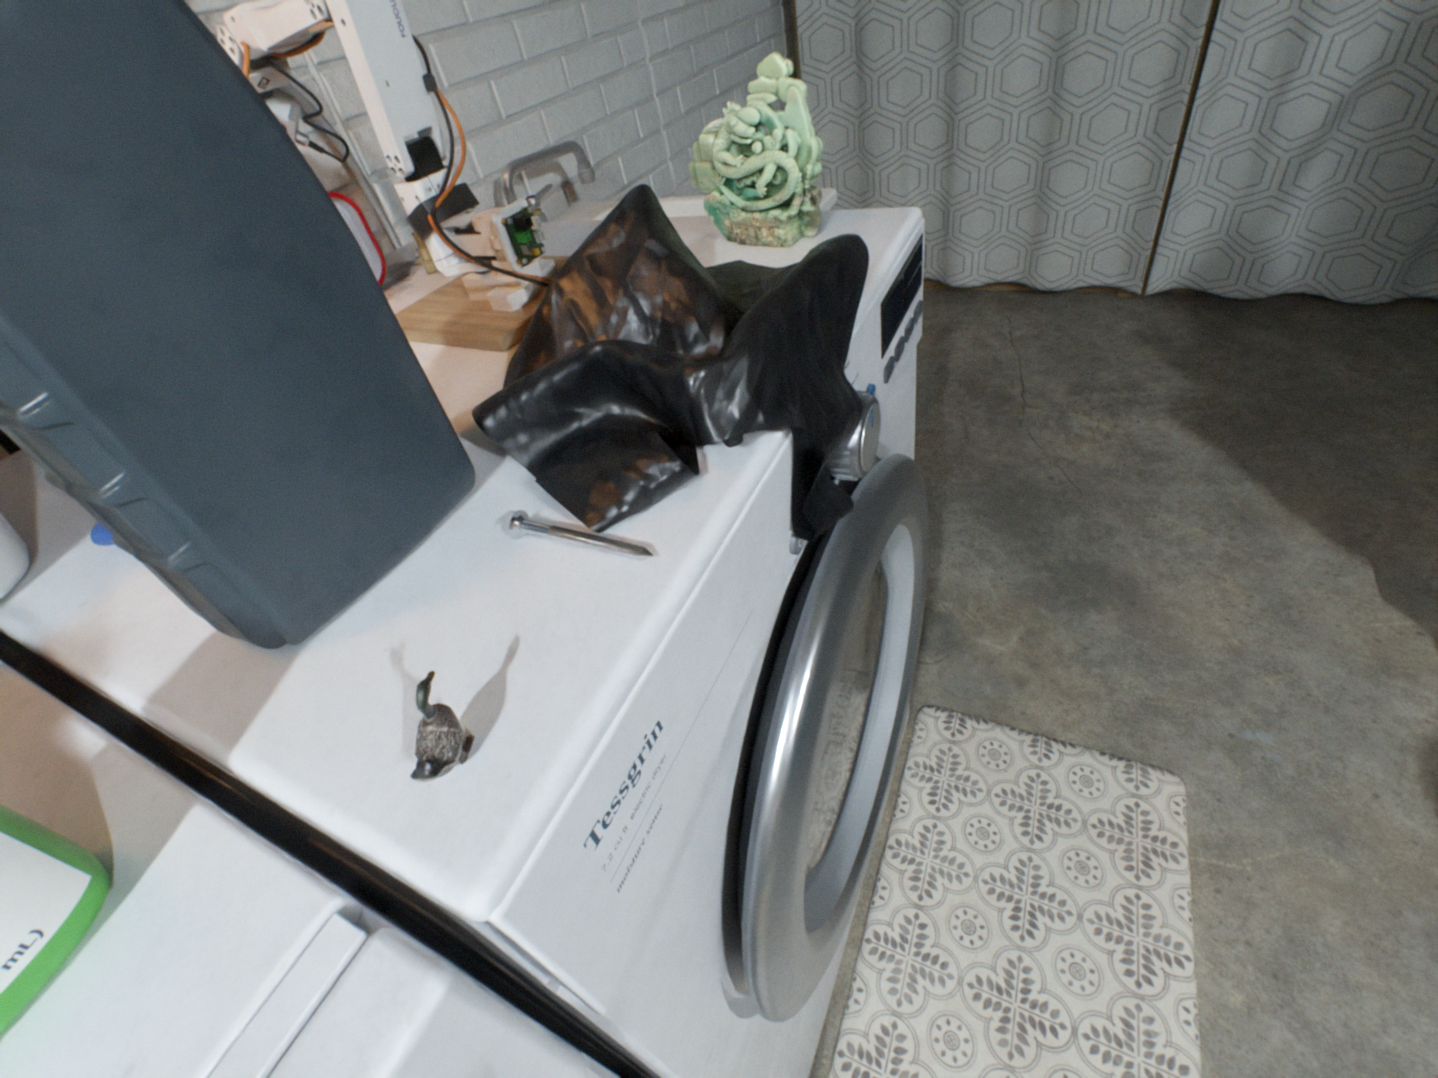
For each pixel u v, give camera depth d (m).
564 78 1.380
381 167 1.057
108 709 0.516
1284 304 2.128
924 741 1.232
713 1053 0.491
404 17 0.528
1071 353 2.142
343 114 0.990
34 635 0.383
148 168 0.239
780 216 0.610
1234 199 2.002
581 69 1.421
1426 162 1.740
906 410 0.758
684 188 1.855
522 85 1.285
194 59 0.245
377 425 0.336
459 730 0.254
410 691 0.297
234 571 0.291
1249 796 1.072
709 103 1.906
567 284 0.503
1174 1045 0.859
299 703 0.304
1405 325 1.929
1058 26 1.917
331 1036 0.199
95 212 0.229
